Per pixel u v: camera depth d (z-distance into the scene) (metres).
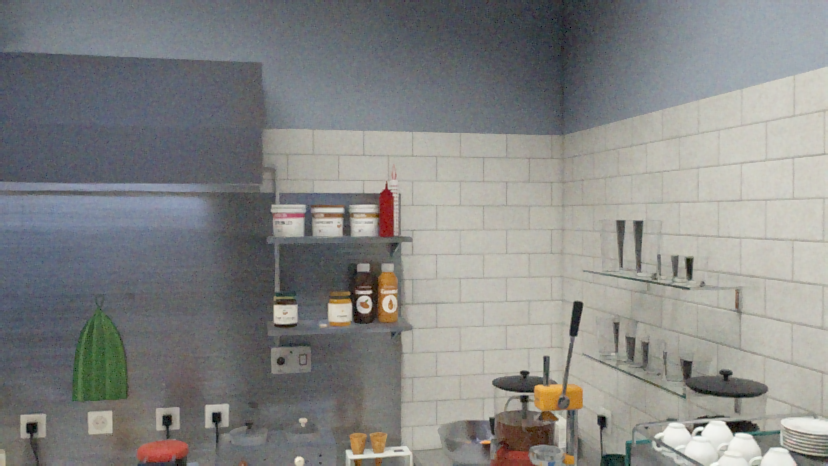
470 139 3.089
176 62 2.419
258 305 2.911
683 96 2.276
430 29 3.046
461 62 3.075
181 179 2.105
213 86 2.318
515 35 3.123
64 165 2.040
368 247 2.999
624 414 2.650
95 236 2.782
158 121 2.109
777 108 1.866
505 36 3.113
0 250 2.714
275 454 2.661
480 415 3.118
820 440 1.430
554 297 3.179
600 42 2.824
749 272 1.974
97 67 2.324
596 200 2.863
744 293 1.995
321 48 2.954
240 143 2.137
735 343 2.033
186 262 2.852
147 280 2.823
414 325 3.052
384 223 2.796
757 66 1.940
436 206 3.063
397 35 3.017
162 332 2.838
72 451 2.777
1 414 2.724
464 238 3.091
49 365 2.756
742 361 2.004
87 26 2.771
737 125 2.021
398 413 3.036
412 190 3.041
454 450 2.800
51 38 2.746
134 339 2.817
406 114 3.030
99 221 2.784
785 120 1.838
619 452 2.688
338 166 2.976
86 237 2.775
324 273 2.963
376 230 2.835
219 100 2.251
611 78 2.738
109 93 2.203
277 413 2.934
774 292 1.879
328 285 2.967
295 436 2.729
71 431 2.775
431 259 3.062
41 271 2.745
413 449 3.060
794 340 1.810
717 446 1.469
